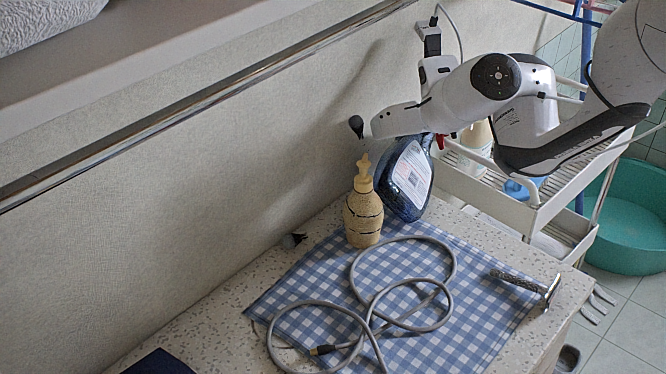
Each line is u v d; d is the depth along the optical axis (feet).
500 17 4.256
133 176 2.370
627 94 2.285
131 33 1.200
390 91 3.558
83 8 1.174
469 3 3.829
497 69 2.674
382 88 3.478
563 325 2.847
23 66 1.099
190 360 2.731
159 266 2.700
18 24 1.076
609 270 6.514
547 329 2.824
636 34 2.135
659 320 6.030
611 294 6.304
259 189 3.011
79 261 2.347
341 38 1.772
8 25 1.062
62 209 2.187
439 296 2.985
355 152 3.553
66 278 2.334
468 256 3.192
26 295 2.227
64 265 2.300
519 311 2.905
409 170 3.408
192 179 2.624
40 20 1.108
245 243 3.114
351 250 3.250
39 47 1.159
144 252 2.592
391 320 2.822
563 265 3.138
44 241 2.187
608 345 5.811
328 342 2.785
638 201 7.357
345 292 3.024
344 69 3.122
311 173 3.298
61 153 2.087
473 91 2.685
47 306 2.322
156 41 1.169
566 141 2.568
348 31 1.781
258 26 1.333
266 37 2.597
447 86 2.858
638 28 2.125
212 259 2.965
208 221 2.822
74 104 1.076
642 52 2.139
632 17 2.154
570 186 3.833
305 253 3.233
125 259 2.526
